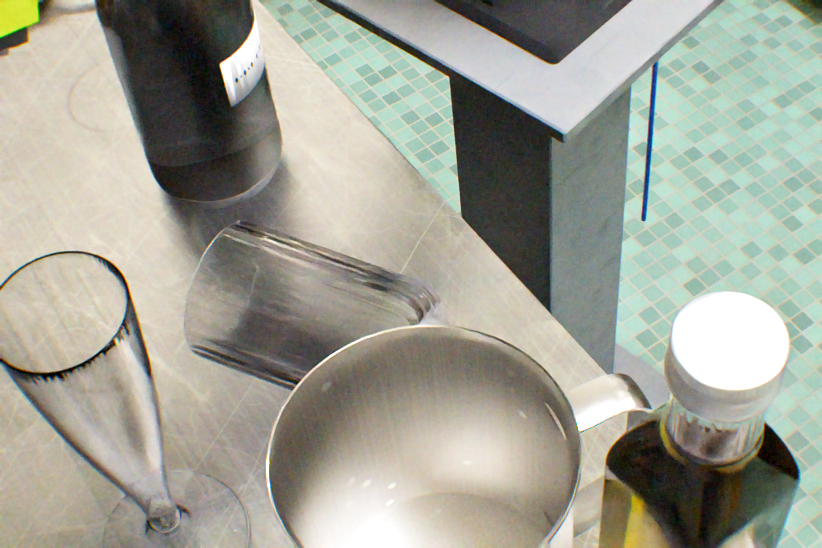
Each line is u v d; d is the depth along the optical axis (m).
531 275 1.091
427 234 0.648
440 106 1.889
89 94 0.731
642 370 1.570
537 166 0.975
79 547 0.555
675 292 1.654
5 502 0.571
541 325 0.609
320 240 0.651
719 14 1.968
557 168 0.971
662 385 1.555
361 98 1.912
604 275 1.157
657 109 1.853
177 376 0.607
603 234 1.105
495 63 0.846
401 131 1.865
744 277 1.659
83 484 0.575
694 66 1.901
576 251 1.080
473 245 0.641
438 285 0.628
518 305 0.617
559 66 0.840
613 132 1.014
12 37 0.488
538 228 1.033
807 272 1.655
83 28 0.768
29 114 0.726
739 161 1.781
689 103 1.856
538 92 0.827
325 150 0.688
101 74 0.741
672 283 1.663
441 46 0.860
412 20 0.879
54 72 0.746
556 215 1.013
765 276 1.657
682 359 0.332
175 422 0.592
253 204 0.669
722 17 1.963
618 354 1.587
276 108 0.711
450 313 0.617
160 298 0.636
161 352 0.616
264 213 0.665
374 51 1.973
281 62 0.733
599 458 0.563
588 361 0.594
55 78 0.743
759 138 1.804
